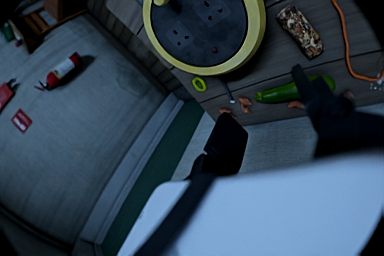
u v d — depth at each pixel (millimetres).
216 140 87
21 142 629
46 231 613
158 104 1668
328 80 166
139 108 1490
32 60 685
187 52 245
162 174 1033
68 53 954
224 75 332
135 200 1032
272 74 265
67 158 925
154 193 67
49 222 665
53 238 622
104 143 1187
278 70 249
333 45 136
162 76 1601
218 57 228
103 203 1037
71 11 898
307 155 242
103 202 1039
